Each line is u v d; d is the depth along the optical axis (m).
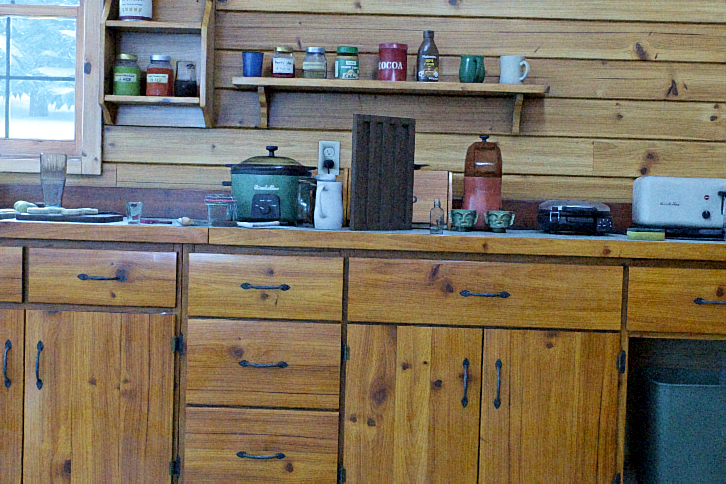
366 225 3.484
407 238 3.356
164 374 3.412
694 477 3.462
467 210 3.609
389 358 3.389
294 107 3.981
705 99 3.936
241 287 3.392
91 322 3.411
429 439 3.397
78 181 4.017
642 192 3.704
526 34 3.944
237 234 3.370
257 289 3.391
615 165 3.957
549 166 3.964
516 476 3.395
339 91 3.977
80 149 4.111
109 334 3.412
